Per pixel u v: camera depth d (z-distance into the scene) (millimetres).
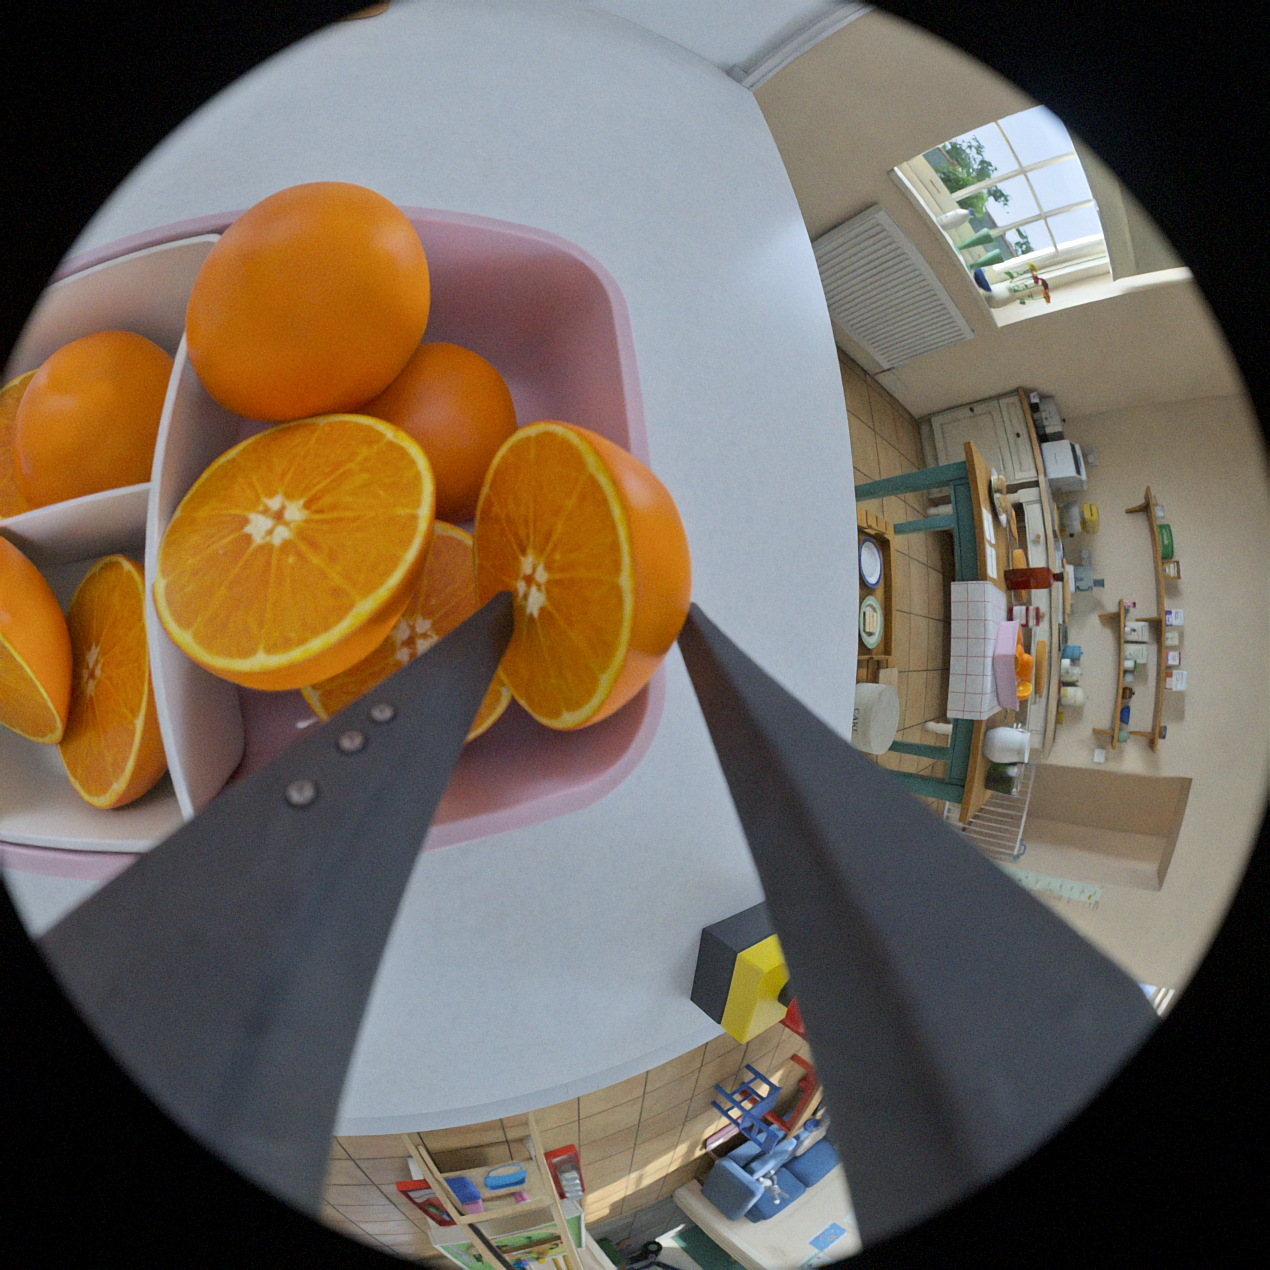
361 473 82
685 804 213
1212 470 773
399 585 74
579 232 181
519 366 157
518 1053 158
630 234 199
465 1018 147
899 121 531
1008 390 1799
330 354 72
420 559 80
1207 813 725
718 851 226
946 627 2577
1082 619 1816
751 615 237
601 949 187
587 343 127
